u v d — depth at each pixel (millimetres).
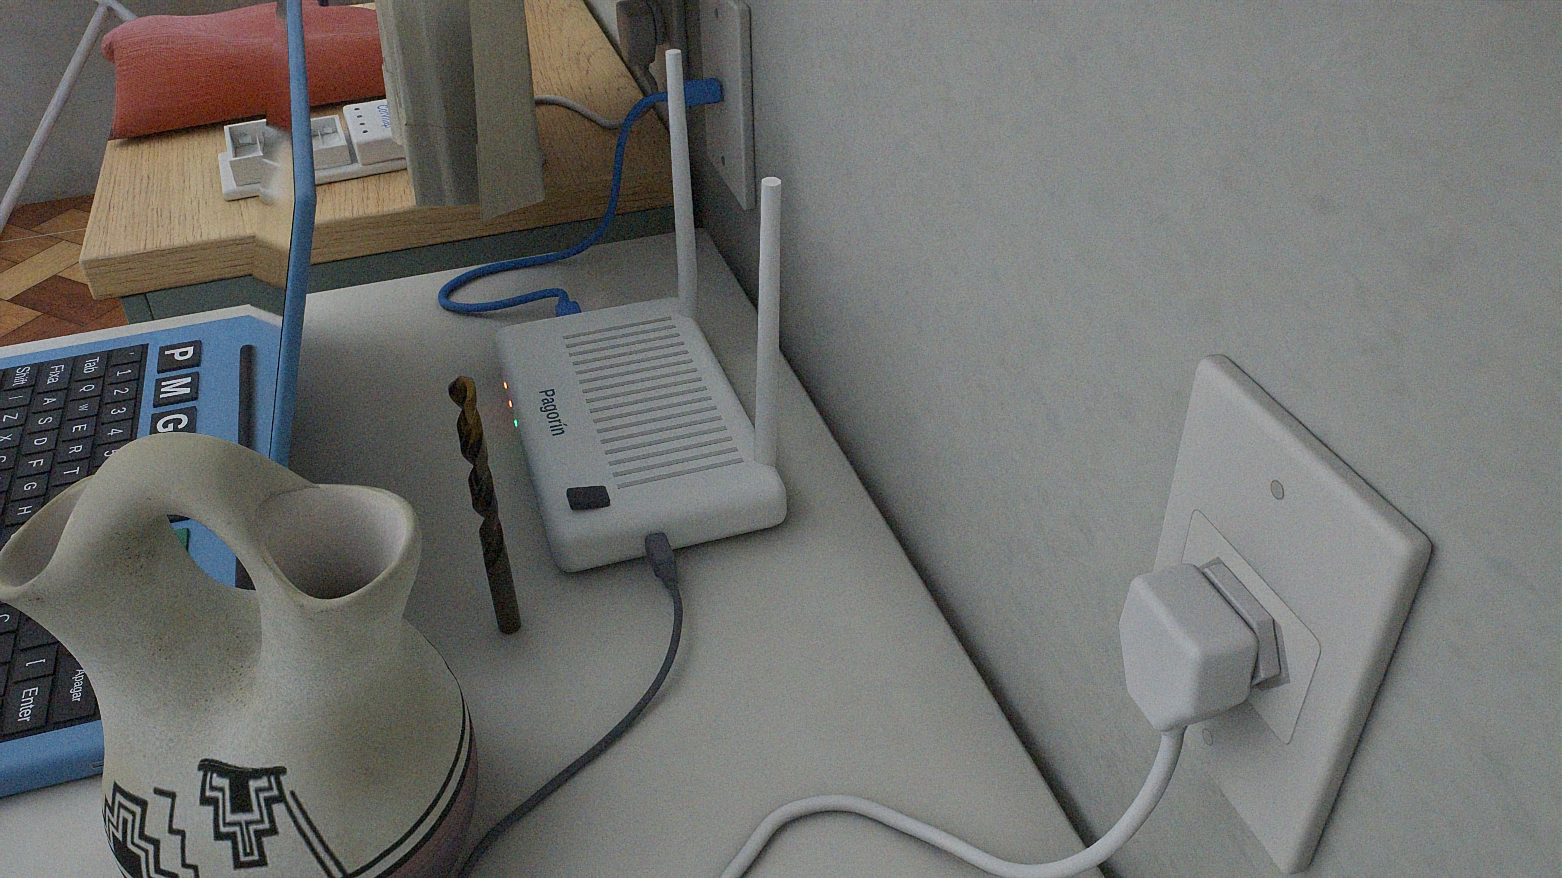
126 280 774
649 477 588
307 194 385
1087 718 460
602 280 788
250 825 363
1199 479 342
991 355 476
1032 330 439
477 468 491
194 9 2483
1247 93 304
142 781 366
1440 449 267
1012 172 429
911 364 559
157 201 819
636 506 572
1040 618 482
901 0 488
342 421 672
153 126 890
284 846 365
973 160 457
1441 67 246
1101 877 446
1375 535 279
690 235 677
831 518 604
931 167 494
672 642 525
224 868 365
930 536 580
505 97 664
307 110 441
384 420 672
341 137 841
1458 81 242
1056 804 471
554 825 467
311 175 398
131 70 888
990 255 459
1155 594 329
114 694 366
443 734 407
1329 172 282
